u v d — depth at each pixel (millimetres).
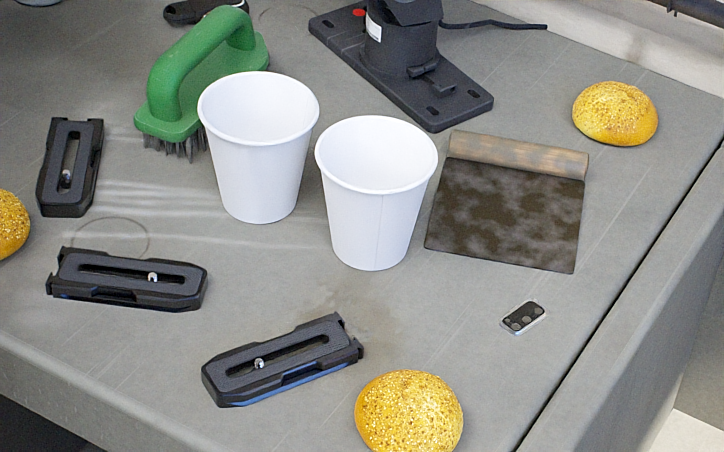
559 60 1236
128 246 988
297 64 1182
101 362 903
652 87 1222
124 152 1066
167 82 1020
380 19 1132
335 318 941
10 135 1064
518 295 1000
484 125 1149
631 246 1056
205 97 980
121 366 903
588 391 937
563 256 1033
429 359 941
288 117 1024
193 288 945
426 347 949
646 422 1229
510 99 1182
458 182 1078
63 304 938
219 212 1027
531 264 1023
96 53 1158
